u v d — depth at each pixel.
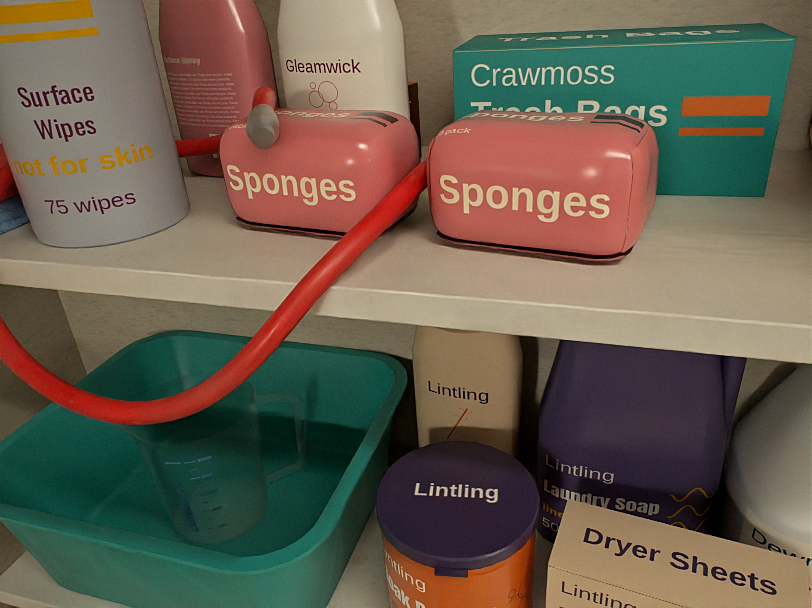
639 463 0.543
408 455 0.554
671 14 0.479
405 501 0.506
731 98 0.385
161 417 0.348
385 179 0.360
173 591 0.533
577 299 0.302
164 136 0.412
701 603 0.433
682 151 0.406
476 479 0.522
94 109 0.369
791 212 0.381
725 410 0.539
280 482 0.714
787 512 0.475
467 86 0.423
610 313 0.292
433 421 0.617
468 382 0.578
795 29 0.461
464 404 0.591
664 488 0.549
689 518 0.562
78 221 0.392
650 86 0.394
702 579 0.449
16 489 0.605
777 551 0.488
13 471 0.604
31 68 0.351
